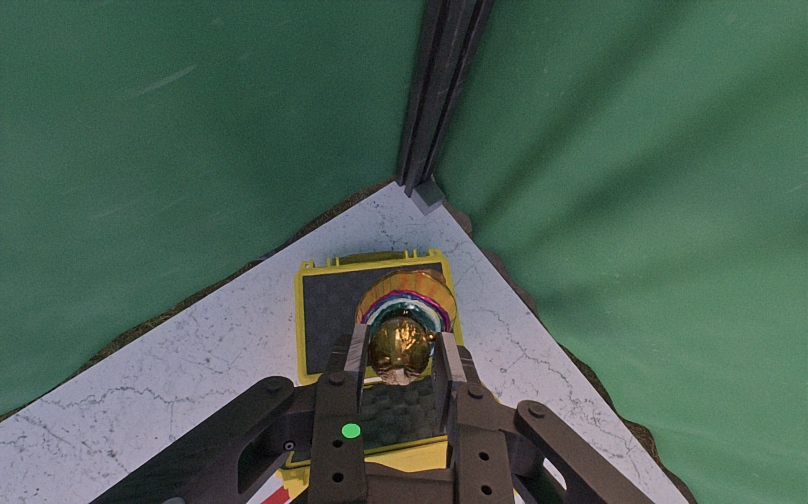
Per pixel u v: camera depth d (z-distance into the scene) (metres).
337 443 0.087
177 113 0.249
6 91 0.182
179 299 0.488
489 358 0.518
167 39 0.207
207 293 1.352
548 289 0.506
